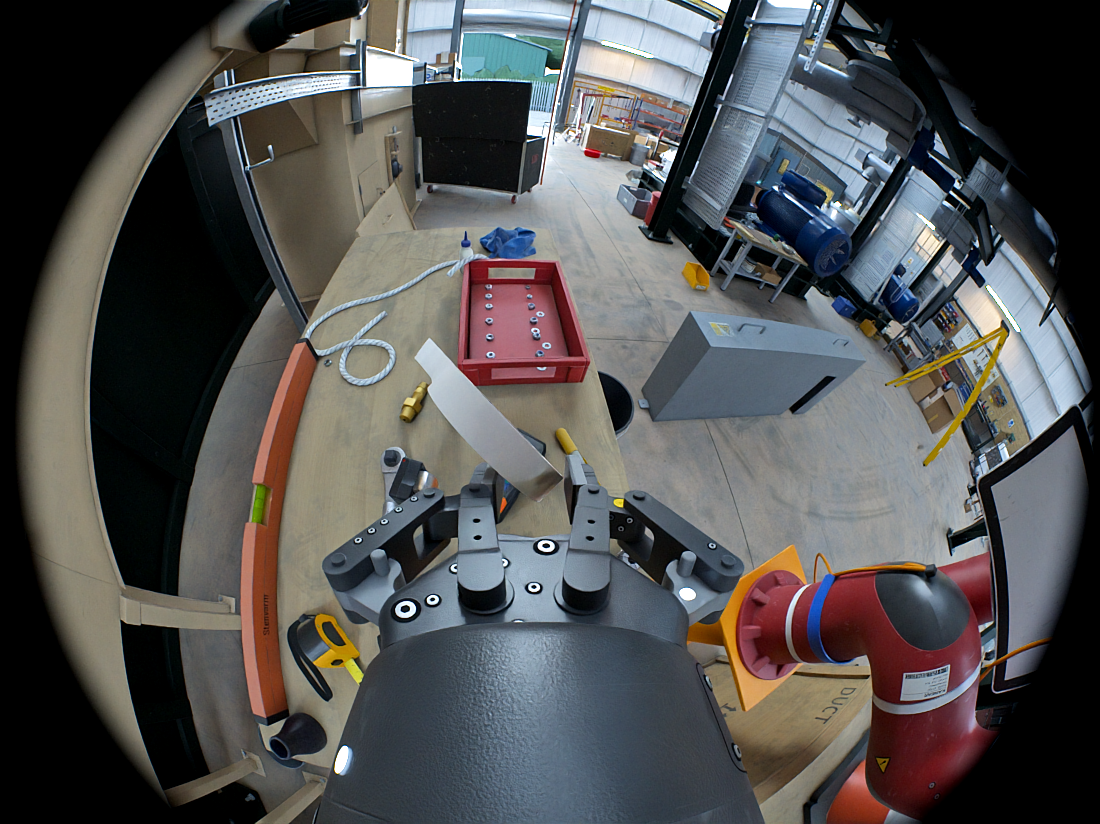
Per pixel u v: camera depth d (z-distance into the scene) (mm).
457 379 141
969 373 3217
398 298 575
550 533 397
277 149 697
